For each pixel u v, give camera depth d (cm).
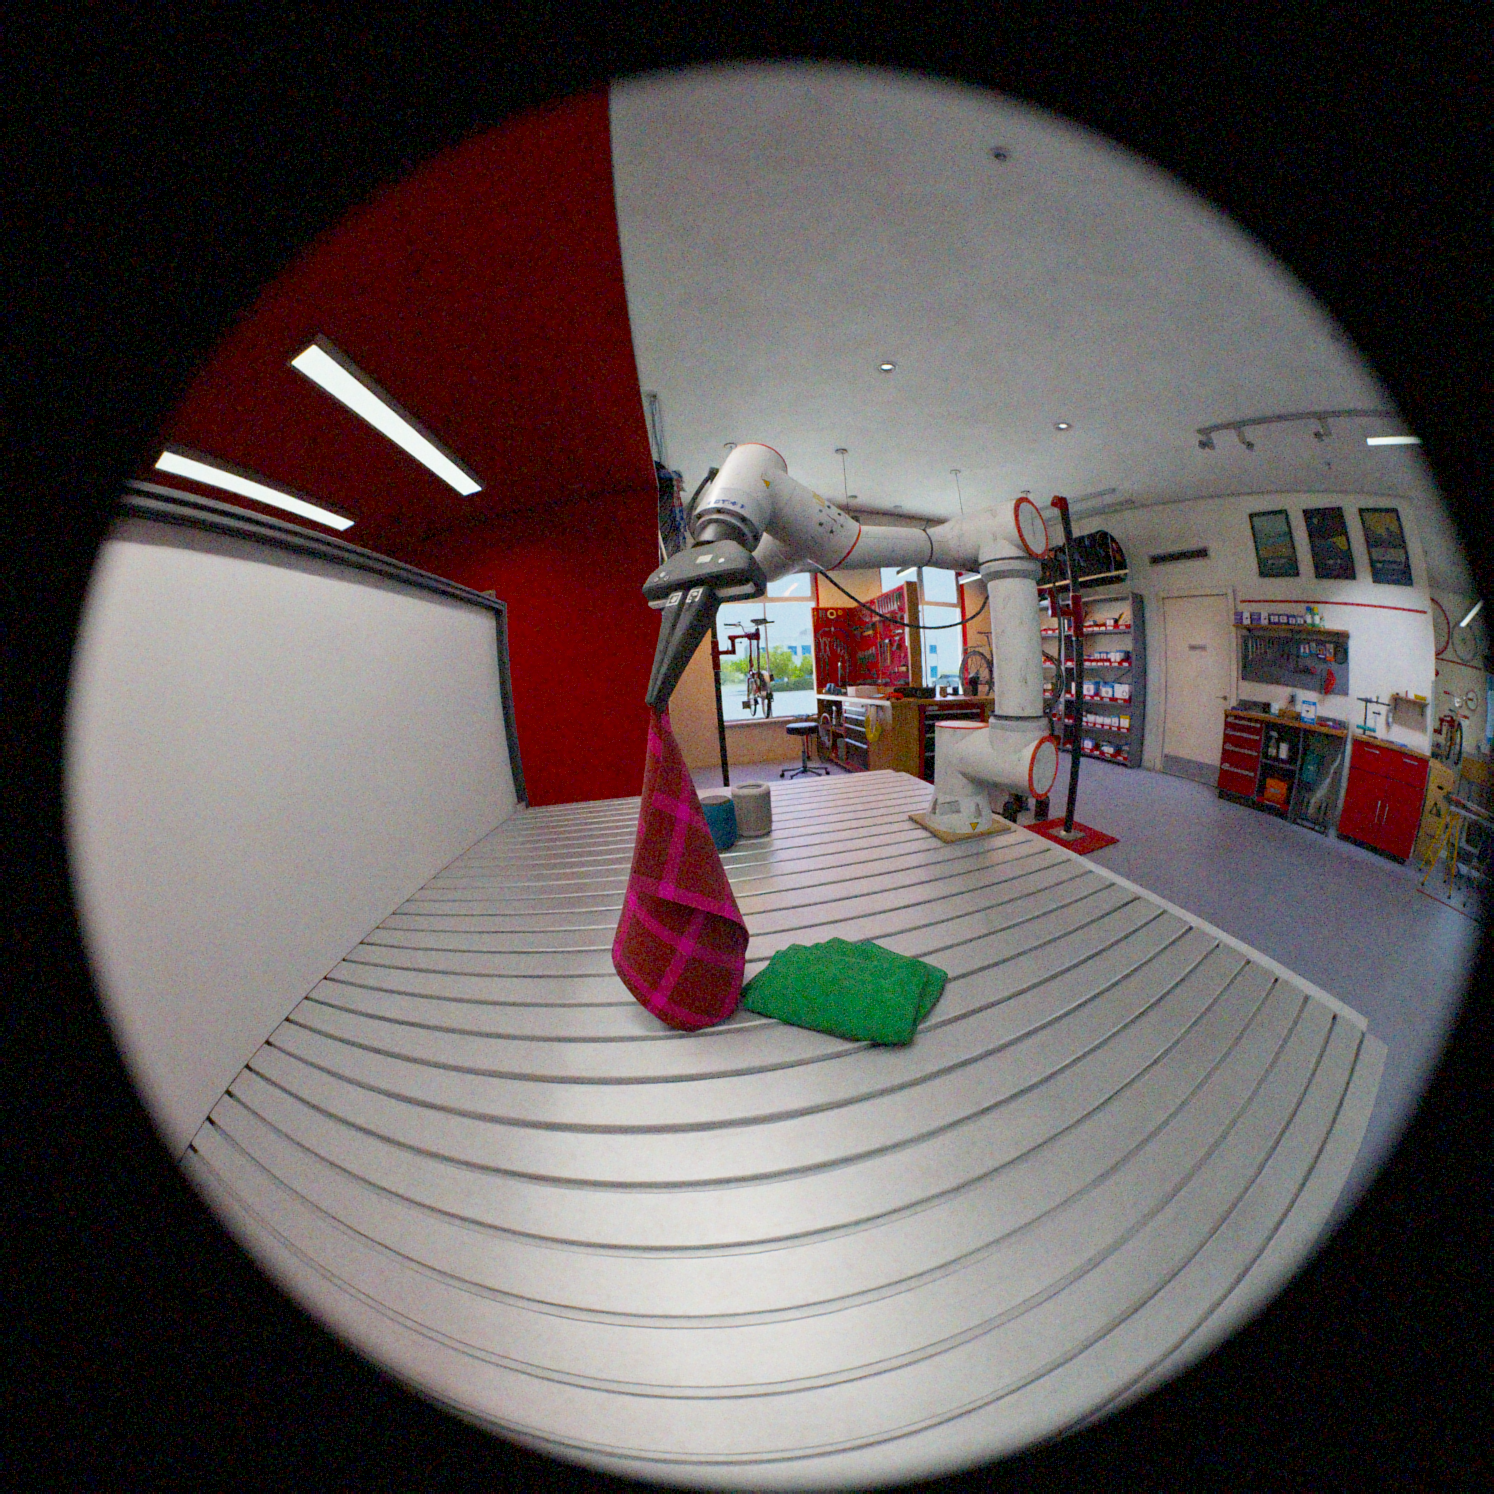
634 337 132.9
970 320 114.1
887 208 45.2
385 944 41.3
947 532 63.1
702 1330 7.4
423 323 34.4
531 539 202.3
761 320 133.0
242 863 18.8
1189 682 304.0
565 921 54.2
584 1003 37.8
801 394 218.3
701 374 184.0
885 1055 30.3
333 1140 9.9
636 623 230.0
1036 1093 22.5
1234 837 176.6
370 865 46.8
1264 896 109.6
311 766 34.5
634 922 34.5
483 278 30.4
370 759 49.7
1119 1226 8.3
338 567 35.4
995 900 53.1
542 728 231.5
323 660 36.1
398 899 52.9
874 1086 27.1
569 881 67.4
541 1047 30.3
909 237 61.4
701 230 60.3
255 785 22.6
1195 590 264.9
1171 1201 7.7
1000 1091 23.8
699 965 33.9
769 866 71.6
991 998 34.9
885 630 439.9
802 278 98.1
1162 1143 12.6
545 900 60.1
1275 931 85.2
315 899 31.9
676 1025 33.4
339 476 77.3
